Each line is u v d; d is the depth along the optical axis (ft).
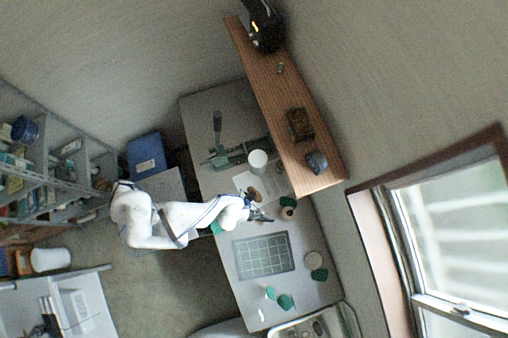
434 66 0.770
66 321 2.896
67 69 2.304
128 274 5.572
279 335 3.758
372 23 1.037
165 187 3.548
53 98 2.602
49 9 1.382
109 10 1.875
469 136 0.689
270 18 1.952
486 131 0.591
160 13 2.265
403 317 1.808
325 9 1.403
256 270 3.315
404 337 1.737
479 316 0.918
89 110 3.333
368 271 2.155
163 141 5.153
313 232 3.488
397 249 1.980
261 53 2.421
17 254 4.666
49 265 4.577
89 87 2.854
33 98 2.331
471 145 0.689
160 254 5.774
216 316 5.348
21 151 2.454
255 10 1.992
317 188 2.021
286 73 2.355
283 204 3.469
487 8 0.378
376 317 2.141
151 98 3.855
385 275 1.947
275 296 3.213
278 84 2.312
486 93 0.552
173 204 1.931
